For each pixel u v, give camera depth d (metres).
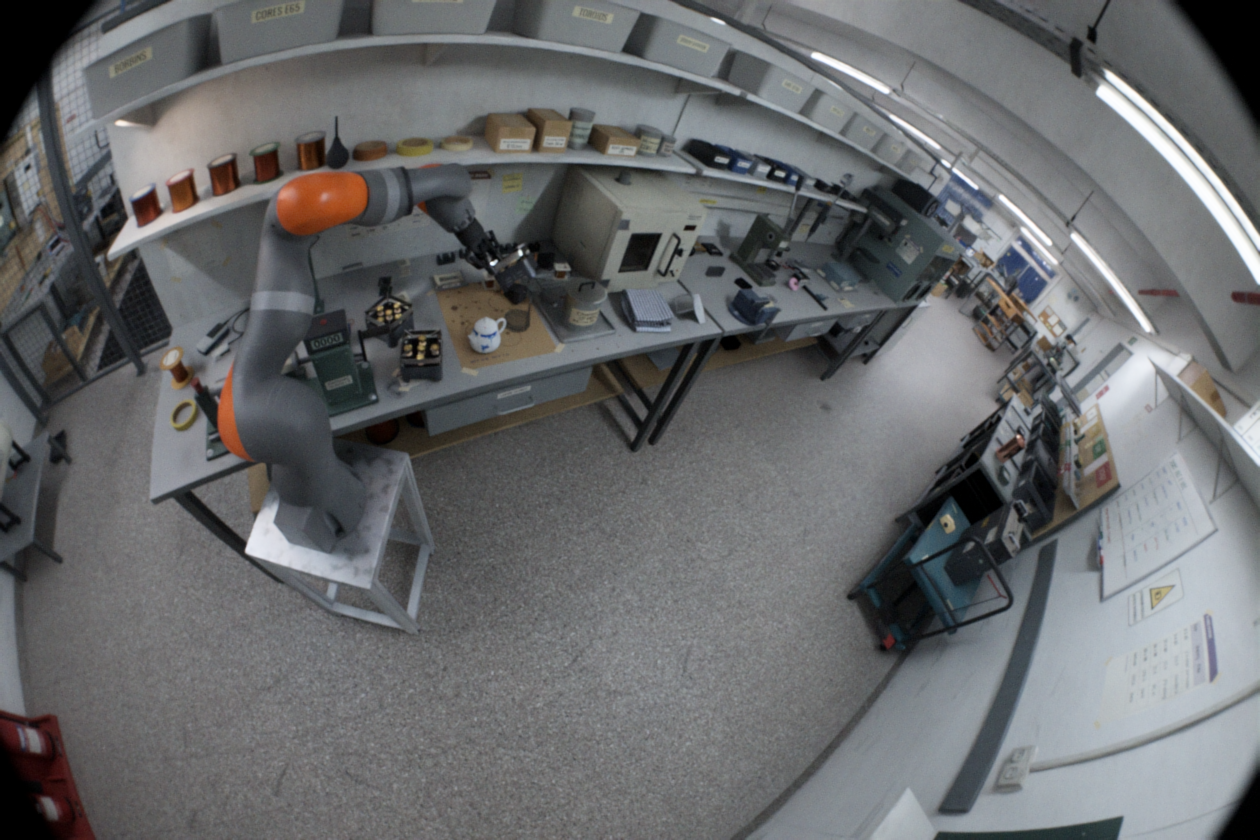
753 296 1.648
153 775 0.556
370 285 1.186
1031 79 1.006
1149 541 0.810
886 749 1.297
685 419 2.528
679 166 1.342
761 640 1.885
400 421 1.721
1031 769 0.601
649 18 0.800
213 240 0.752
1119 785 0.288
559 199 1.464
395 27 0.517
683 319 1.554
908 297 2.714
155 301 1.658
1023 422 2.716
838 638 2.005
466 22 0.595
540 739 1.375
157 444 0.655
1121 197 0.911
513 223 1.450
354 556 0.871
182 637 0.982
